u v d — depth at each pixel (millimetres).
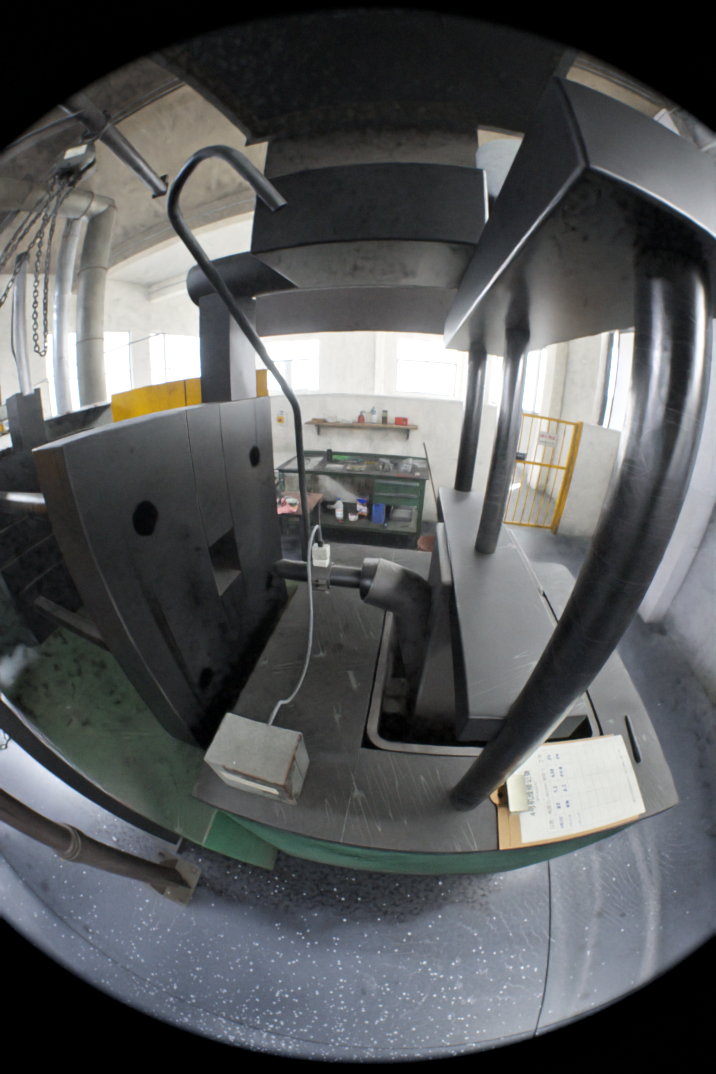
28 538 726
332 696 647
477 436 892
